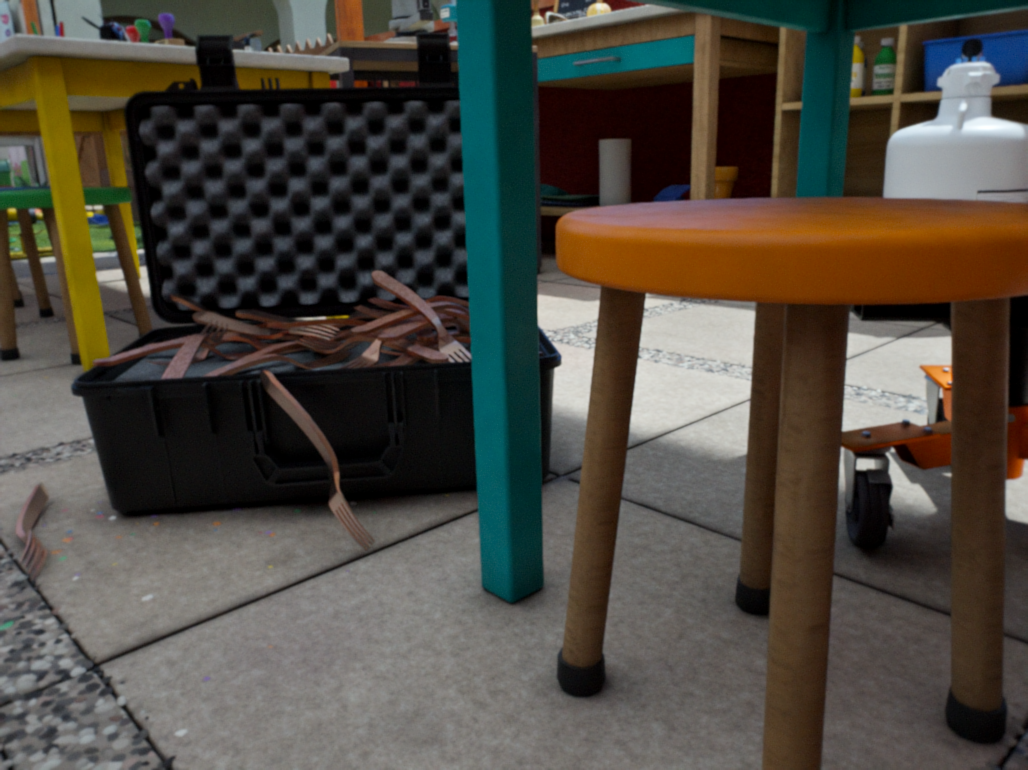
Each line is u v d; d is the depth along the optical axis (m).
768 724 0.396
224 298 1.084
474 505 0.849
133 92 1.410
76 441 1.090
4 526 0.830
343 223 1.070
